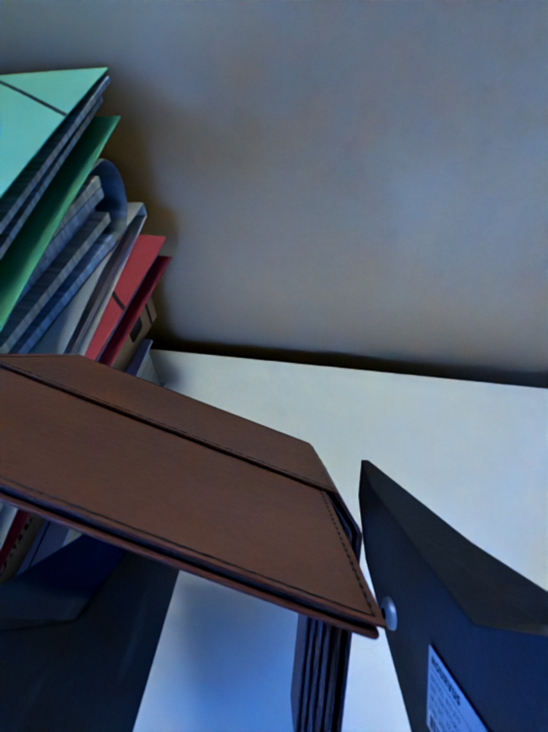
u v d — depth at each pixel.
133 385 0.156
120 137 0.300
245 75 0.263
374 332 0.377
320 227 0.321
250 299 0.375
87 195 0.240
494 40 0.232
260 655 0.267
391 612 0.098
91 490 0.065
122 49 0.264
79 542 0.087
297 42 0.247
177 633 0.276
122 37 0.259
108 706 0.081
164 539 0.059
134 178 0.319
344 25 0.239
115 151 0.307
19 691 0.057
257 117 0.278
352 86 0.258
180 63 0.264
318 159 0.289
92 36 0.261
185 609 0.284
